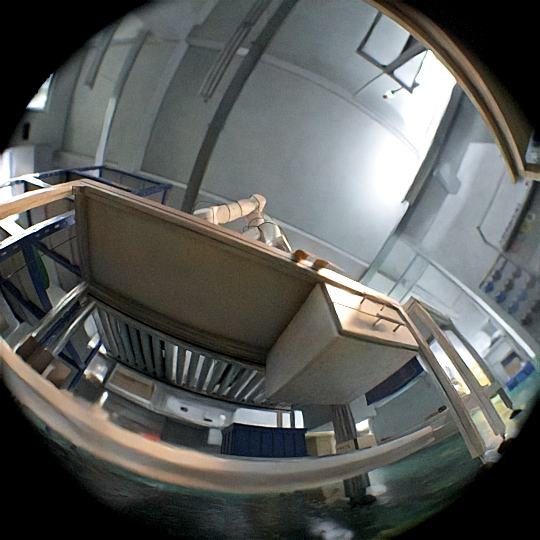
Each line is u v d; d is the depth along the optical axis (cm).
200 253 57.5
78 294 52.3
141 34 91.7
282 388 52.8
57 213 57.7
